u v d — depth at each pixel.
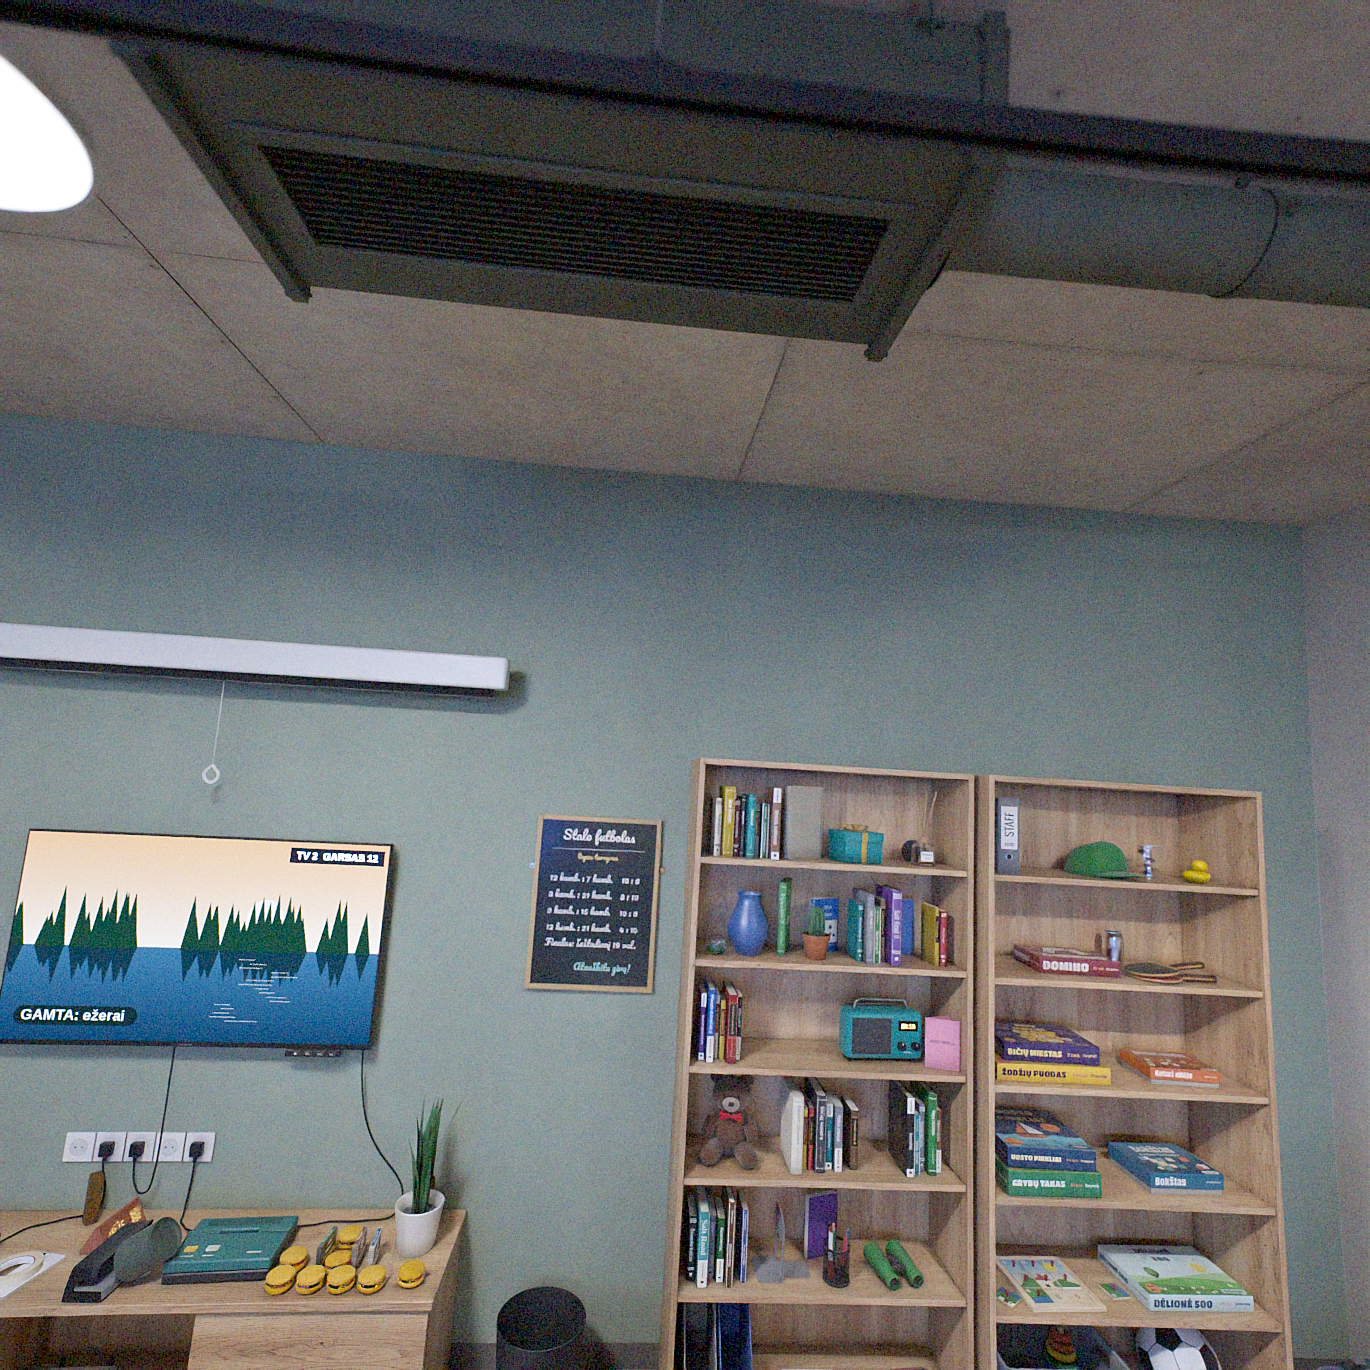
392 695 2.600
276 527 2.637
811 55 1.054
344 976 2.409
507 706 2.626
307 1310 1.986
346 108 1.044
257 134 1.089
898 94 0.901
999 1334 2.446
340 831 2.534
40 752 2.492
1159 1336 2.328
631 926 2.557
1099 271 1.305
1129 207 1.242
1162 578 2.876
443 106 1.030
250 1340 1.979
